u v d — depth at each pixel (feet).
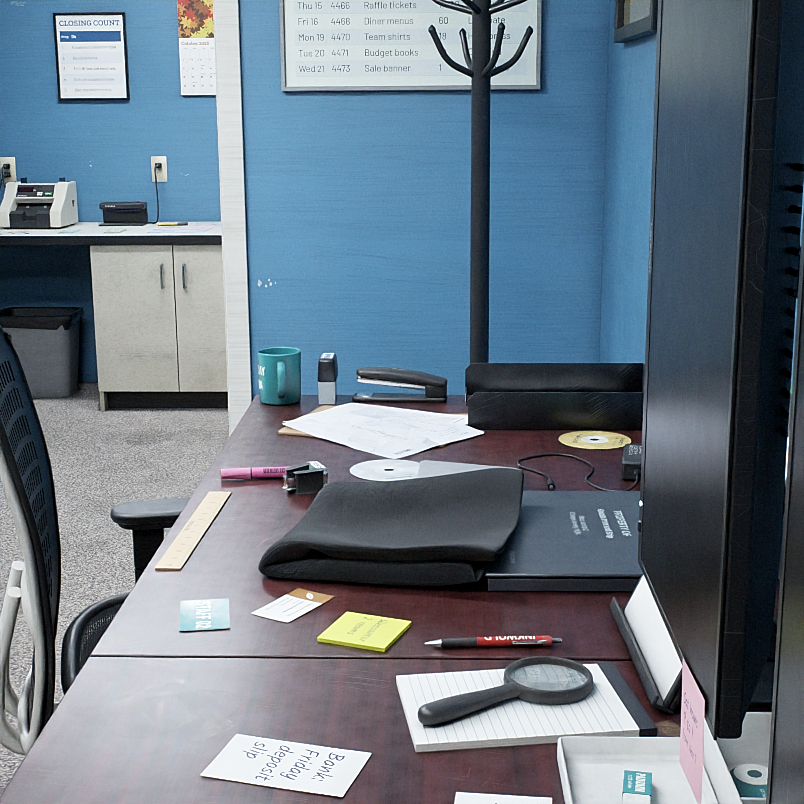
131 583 11.789
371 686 4.125
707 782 3.391
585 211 11.078
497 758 3.668
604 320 11.026
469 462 6.679
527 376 8.117
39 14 19.107
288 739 3.785
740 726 2.627
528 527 5.423
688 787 3.480
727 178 2.517
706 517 2.716
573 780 3.520
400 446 6.959
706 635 2.716
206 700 4.036
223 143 11.005
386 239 11.185
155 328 18.036
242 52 10.868
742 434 2.487
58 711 3.970
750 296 2.427
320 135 11.003
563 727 3.791
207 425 17.558
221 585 4.999
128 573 12.041
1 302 20.108
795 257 2.517
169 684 4.149
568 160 10.985
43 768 3.630
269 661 4.315
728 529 2.535
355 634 4.496
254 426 7.454
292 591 4.918
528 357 11.381
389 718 3.910
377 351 11.411
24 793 3.499
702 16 2.760
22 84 19.345
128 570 12.118
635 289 9.249
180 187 19.618
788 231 2.467
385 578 4.941
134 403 18.566
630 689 4.031
